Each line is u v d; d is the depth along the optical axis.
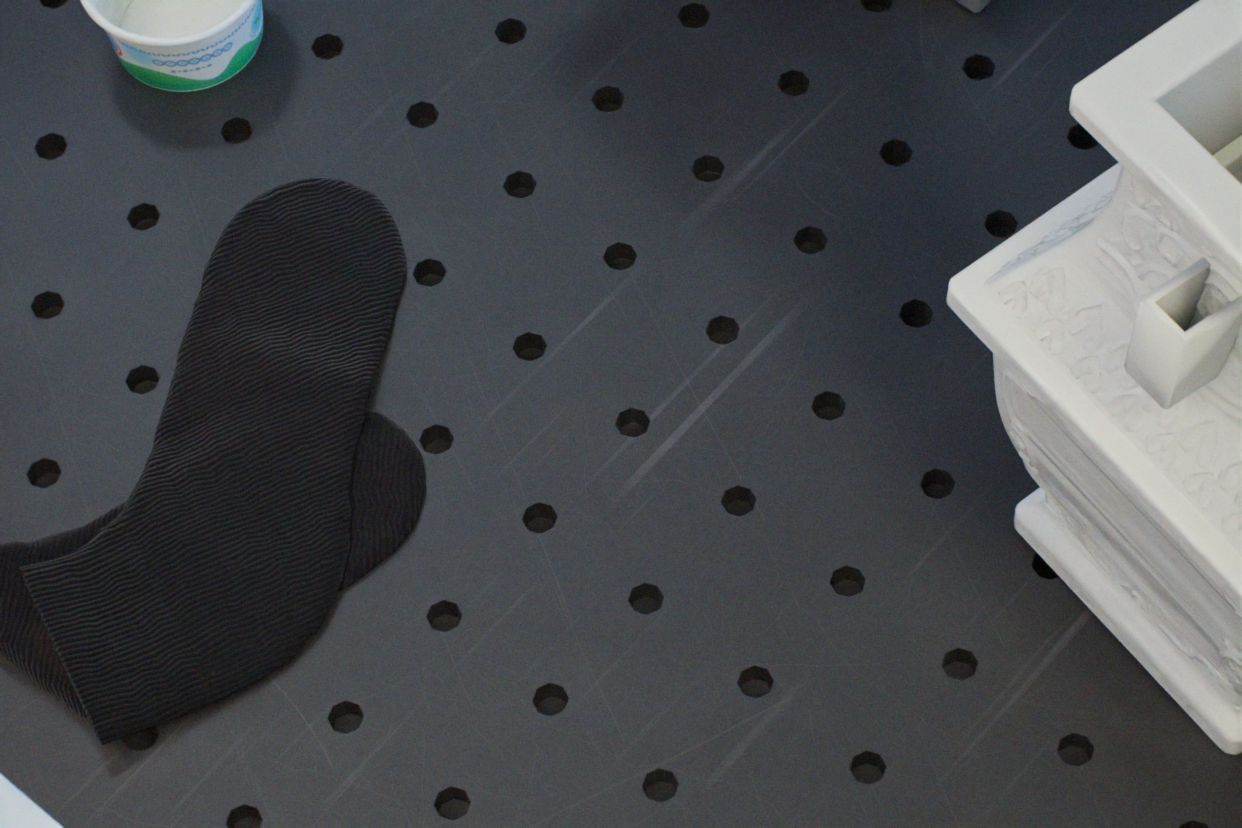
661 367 1.222
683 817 1.136
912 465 1.198
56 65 1.297
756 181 1.259
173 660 1.161
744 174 1.261
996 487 1.193
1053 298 1.016
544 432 1.210
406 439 1.208
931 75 1.280
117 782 1.150
